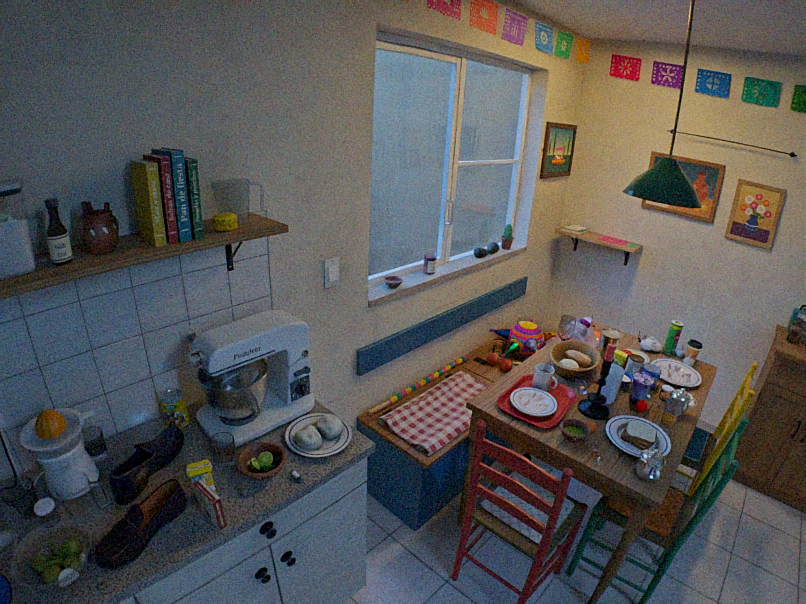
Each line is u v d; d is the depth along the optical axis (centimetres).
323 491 124.6
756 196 217.1
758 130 207.2
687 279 260.2
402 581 177.1
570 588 173.8
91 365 111.9
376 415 210.6
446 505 217.6
